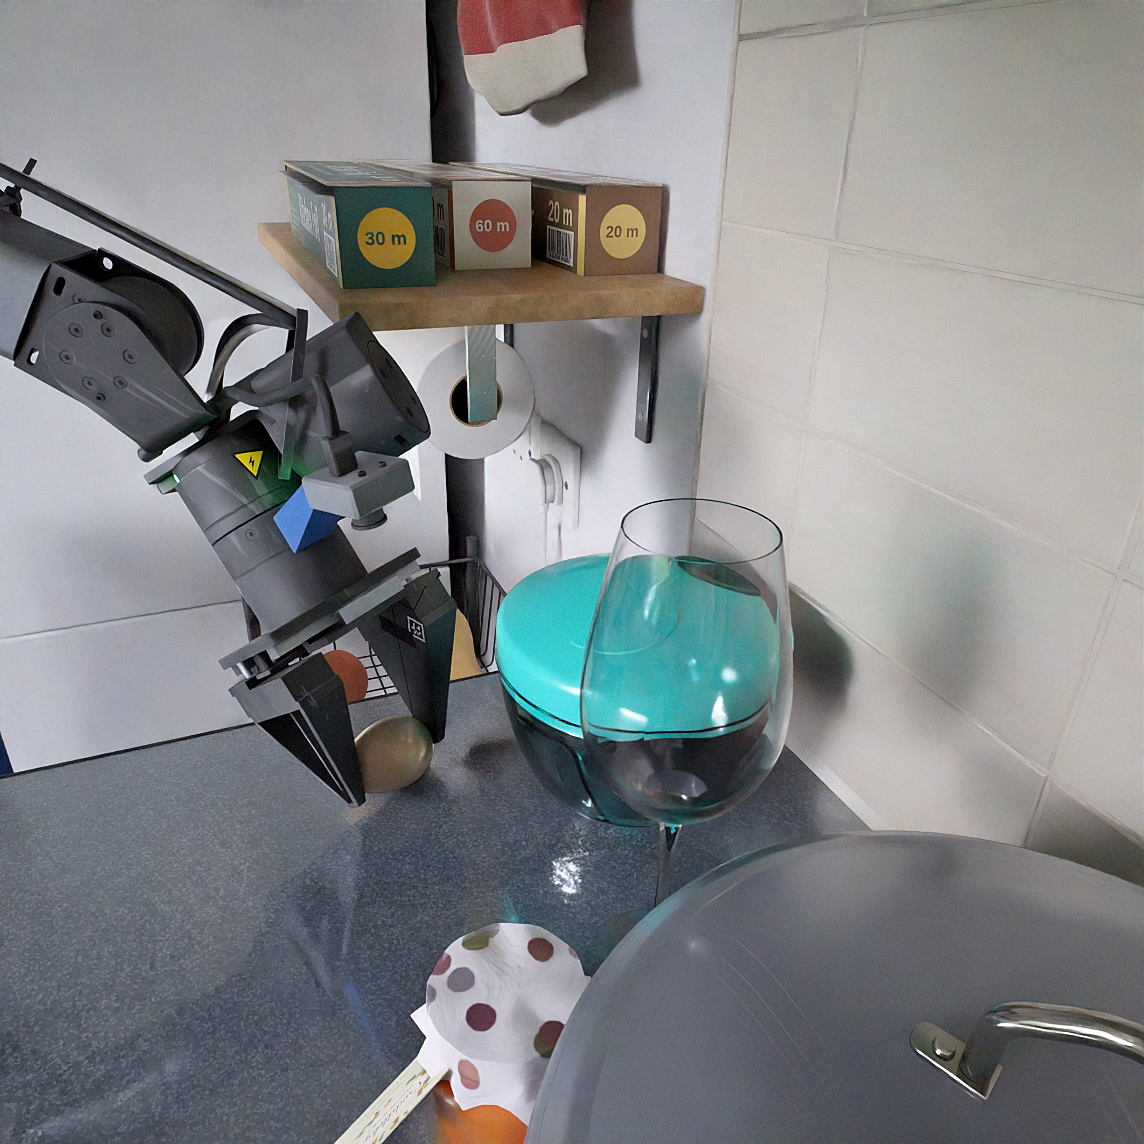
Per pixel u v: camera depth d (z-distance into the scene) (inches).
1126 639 13.52
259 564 17.50
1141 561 13.12
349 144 35.33
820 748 21.32
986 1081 8.42
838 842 12.42
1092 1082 8.53
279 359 17.54
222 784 20.35
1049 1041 8.94
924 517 16.99
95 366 15.84
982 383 15.24
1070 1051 8.84
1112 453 13.27
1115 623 13.65
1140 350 12.63
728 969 10.01
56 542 37.22
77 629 39.14
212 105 32.93
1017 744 15.79
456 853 18.63
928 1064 8.71
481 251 24.62
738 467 22.69
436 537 44.38
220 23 31.98
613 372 29.21
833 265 18.21
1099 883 11.73
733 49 20.08
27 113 30.86
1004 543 15.35
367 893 17.59
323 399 14.71
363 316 19.99
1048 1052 8.82
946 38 14.80
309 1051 14.57
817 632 20.69
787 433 20.58
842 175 17.61
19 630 38.12
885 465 17.82
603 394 30.20
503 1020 11.80
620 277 24.12
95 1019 14.98
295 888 17.66
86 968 15.87
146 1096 13.83
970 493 15.87
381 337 29.07
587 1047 9.57
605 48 26.24
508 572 43.62
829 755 21.03
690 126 22.77
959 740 17.07
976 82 14.41
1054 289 13.73
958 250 15.26
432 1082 11.70
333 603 17.49
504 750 21.75
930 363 16.24
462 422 26.00
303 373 16.67
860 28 16.53
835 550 19.61
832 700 20.58
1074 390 13.67
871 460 18.14
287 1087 14.02
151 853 18.39
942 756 17.56
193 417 16.43
